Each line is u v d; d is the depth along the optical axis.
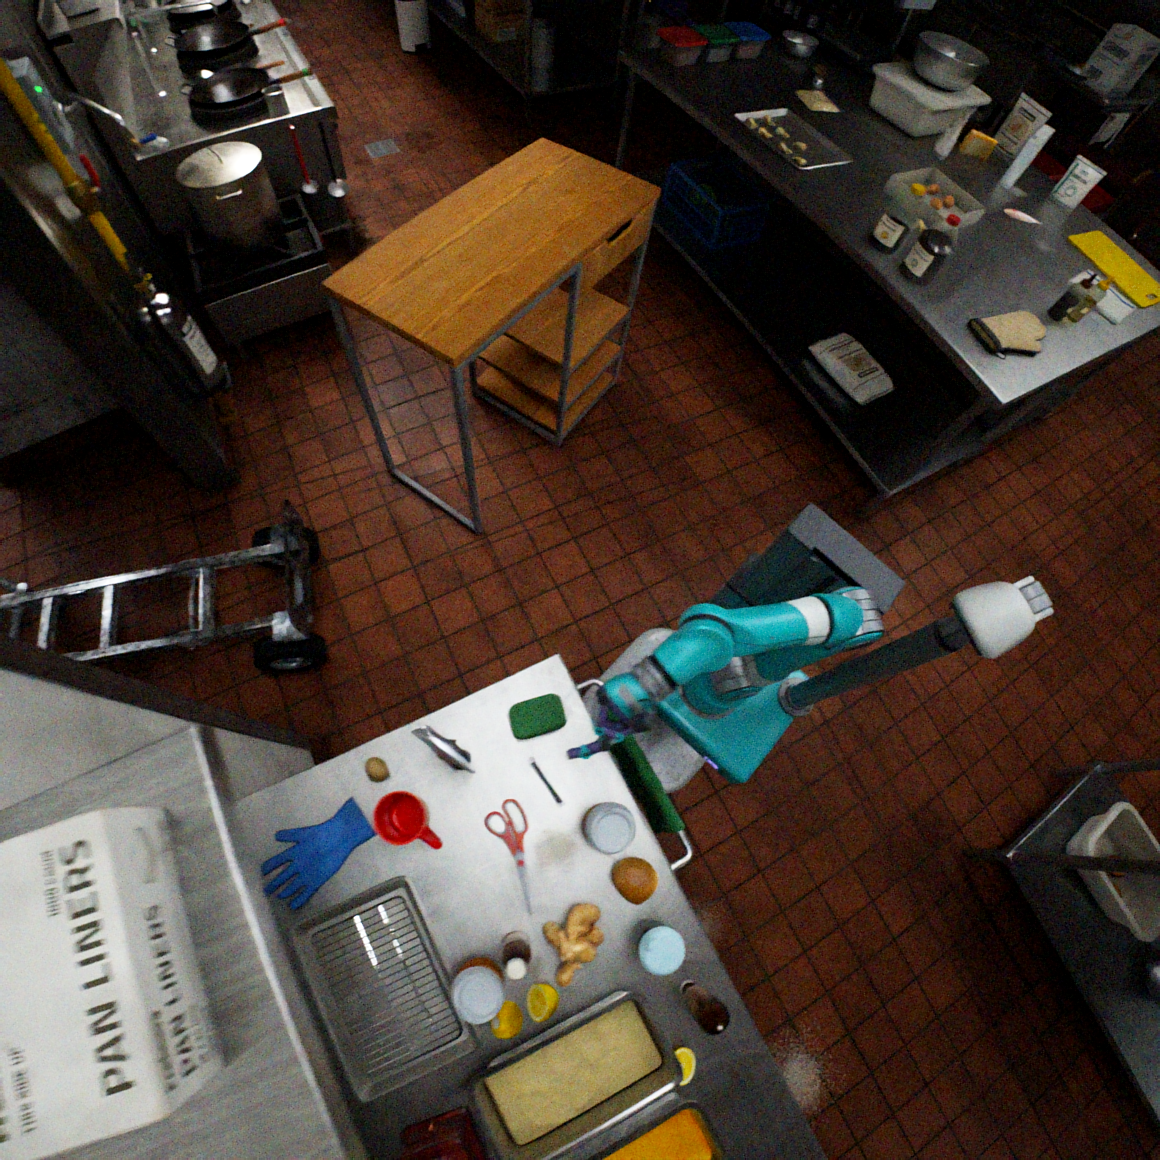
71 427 2.144
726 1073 0.835
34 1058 0.312
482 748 1.045
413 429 2.406
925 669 2.101
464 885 0.944
